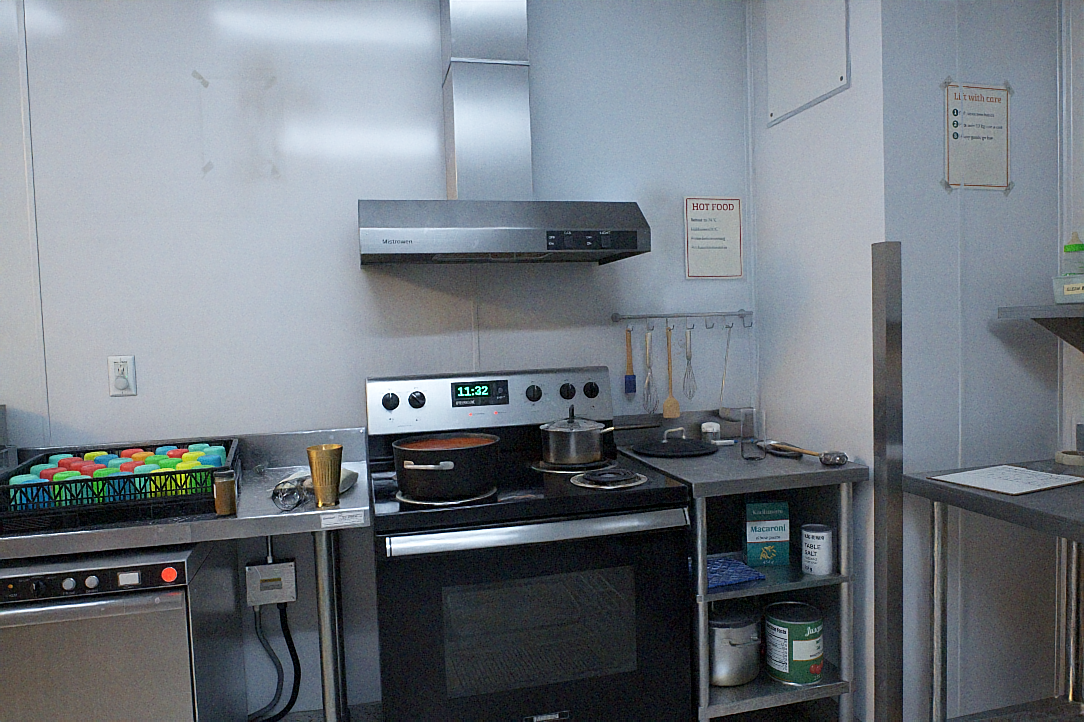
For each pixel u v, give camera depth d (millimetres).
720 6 2473
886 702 1970
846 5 2000
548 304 2373
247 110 2128
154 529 1555
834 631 2186
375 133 2219
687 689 1845
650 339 2388
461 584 1692
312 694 2245
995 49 1965
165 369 2105
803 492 2313
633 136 2418
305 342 2196
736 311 2536
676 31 2439
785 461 2077
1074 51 1991
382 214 1848
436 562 1676
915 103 1910
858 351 2026
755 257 2525
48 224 2016
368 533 2265
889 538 1946
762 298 2497
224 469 1658
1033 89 2001
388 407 2154
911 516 1962
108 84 2037
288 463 2180
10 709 1461
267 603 2154
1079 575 1951
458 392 2224
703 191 2487
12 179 1990
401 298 2259
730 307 2530
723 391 2538
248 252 2146
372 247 1800
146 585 1509
